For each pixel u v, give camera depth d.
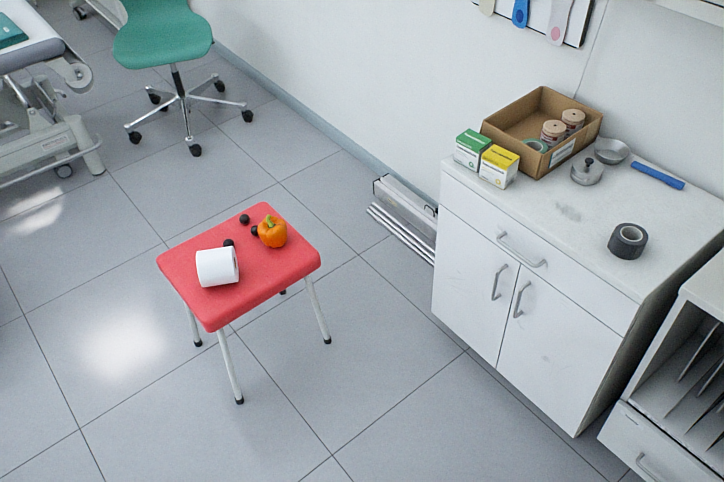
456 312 1.926
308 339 2.127
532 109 1.684
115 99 3.295
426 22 1.994
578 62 1.590
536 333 1.618
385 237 2.464
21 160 2.564
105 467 1.832
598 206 1.428
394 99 2.369
